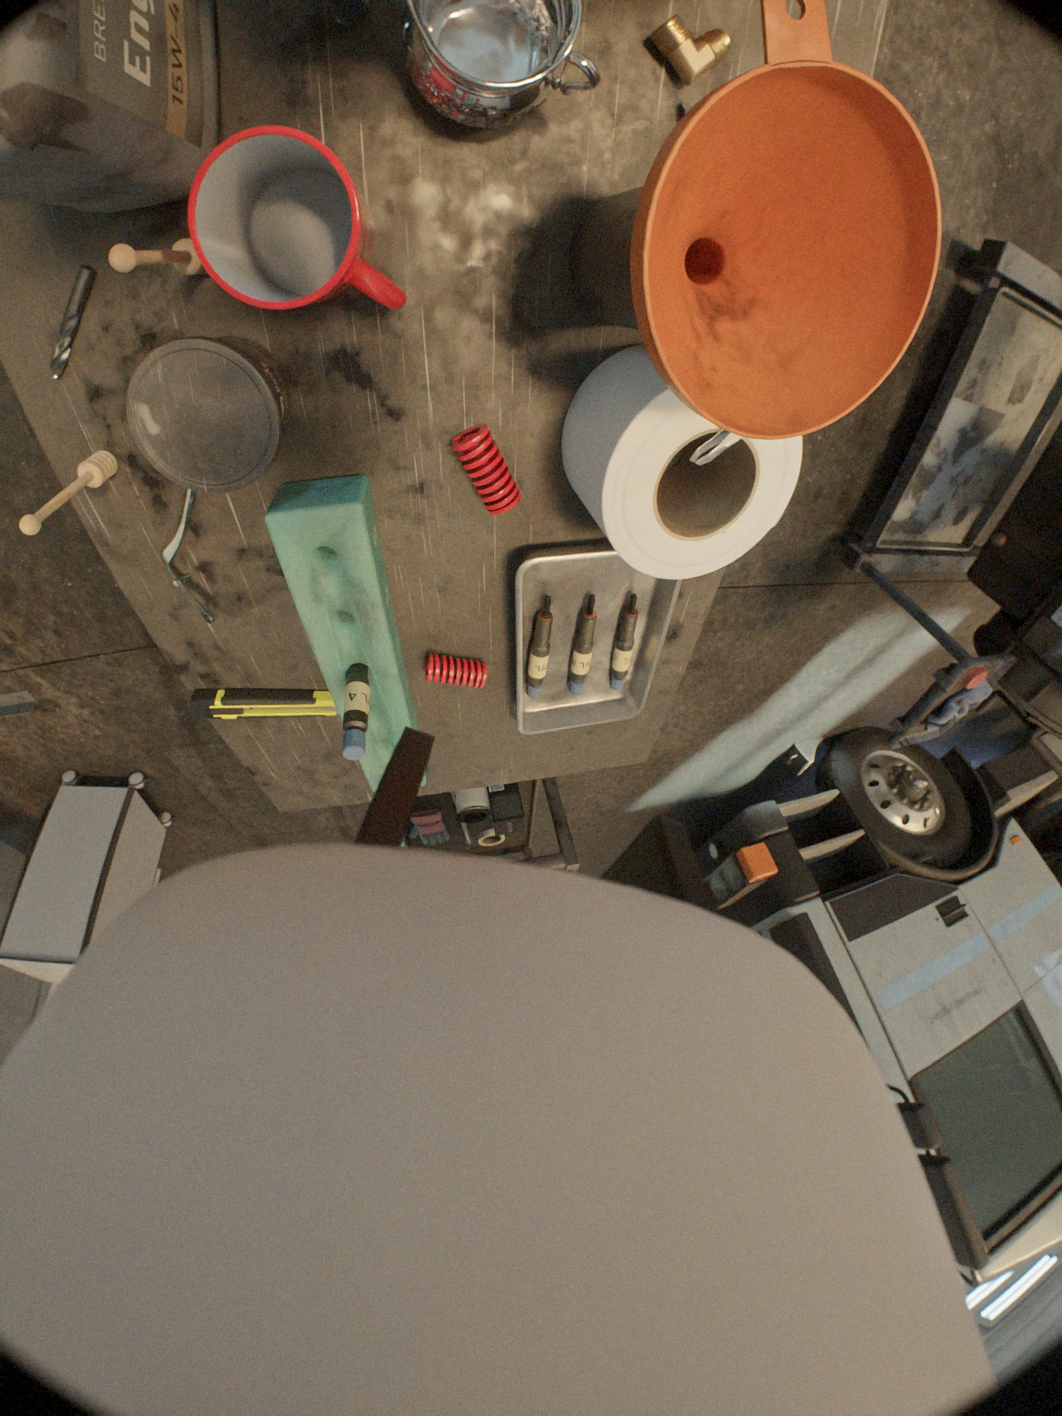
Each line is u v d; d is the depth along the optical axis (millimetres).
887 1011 1592
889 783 2498
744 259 174
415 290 245
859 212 128
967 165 628
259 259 206
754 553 1549
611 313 236
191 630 398
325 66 140
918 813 2352
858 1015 1595
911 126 85
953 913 1828
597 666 551
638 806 3002
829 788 2616
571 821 2959
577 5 106
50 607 1116
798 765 2799
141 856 1730
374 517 348
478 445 309
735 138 111
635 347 290
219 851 2433
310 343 254
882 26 127
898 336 151
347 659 391
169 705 1529
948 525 1418
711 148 113
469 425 320
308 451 308
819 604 1826
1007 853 2083
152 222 175
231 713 462
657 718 672
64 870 1388
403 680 450
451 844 1701
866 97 84
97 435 253
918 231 120
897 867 2113
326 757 587
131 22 65
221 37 115
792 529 1493
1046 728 944
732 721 2413
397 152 183
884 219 125
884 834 2292
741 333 187
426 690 530
